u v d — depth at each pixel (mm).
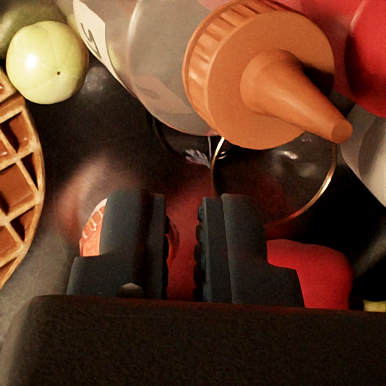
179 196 470
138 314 62
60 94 390
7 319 462
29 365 56
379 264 546
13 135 408
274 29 252
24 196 422
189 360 58
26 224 429
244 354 59
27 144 409
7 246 430
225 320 62
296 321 63
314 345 60
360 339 61
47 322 60
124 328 60
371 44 285
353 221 523
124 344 59
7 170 414
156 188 462
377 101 296
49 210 444
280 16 251
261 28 251
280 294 128
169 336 60
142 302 64
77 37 389
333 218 517
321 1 298
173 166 461
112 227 143
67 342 58
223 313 63
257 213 151
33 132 405
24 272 454
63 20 405
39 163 412
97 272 129
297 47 258
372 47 285
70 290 125
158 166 457
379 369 59
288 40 256
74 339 59
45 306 62
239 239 142
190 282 497
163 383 55
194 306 64
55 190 441
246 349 59
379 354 60
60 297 63
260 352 59
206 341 60
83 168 441
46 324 60
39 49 378
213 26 257
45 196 440
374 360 59
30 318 61
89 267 130
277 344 60
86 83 423
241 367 57
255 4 256
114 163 447
